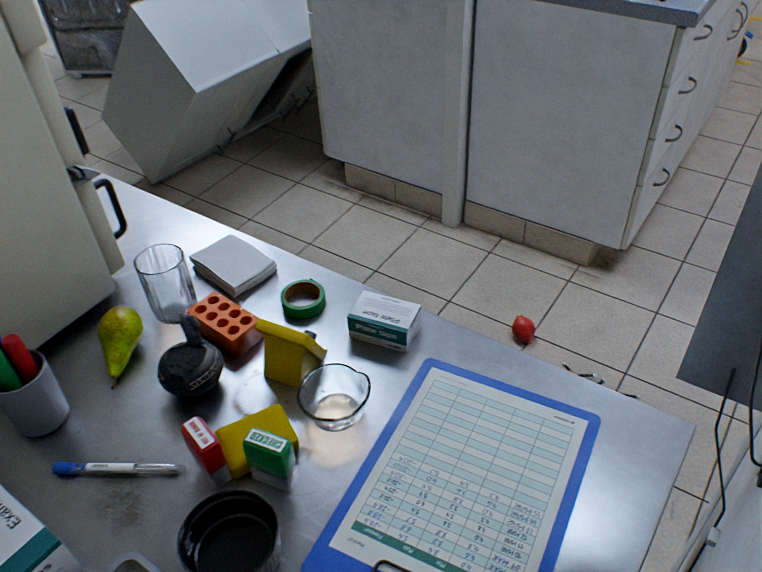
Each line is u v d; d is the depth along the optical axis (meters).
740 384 0.592
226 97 2.483
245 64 2.332
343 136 2.630
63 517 0.728
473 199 2.462
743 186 2.657
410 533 0.693
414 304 0.891
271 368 0.851
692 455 1.774
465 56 2.094
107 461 0.778
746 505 0.554
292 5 2.504
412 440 0.777
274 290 0.983
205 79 2.242
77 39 3.508
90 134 3.200
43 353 0.910
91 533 0.712
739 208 2.553
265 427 0.769
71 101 3.466
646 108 1.897
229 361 0.884
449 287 2.298
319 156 2.963
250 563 0.674
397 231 2.540
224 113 2.645
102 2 3.361
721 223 2.491
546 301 2.227
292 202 2.711
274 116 3.198
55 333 0.911
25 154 0.783
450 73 2.138
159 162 2.686
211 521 0.704
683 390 1.932
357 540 0.690
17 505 0.665
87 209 0.912
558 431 0.777
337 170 2.872
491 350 0.879
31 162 0.793
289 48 2.442
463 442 0.772
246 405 0.829
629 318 2.153
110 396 0.849
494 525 0.696
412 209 2.640
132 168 2.956
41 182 0.812
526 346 2.083
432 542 0.685
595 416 0.791
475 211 2.480
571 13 1.859
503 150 2.258
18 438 0.808
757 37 3.676
